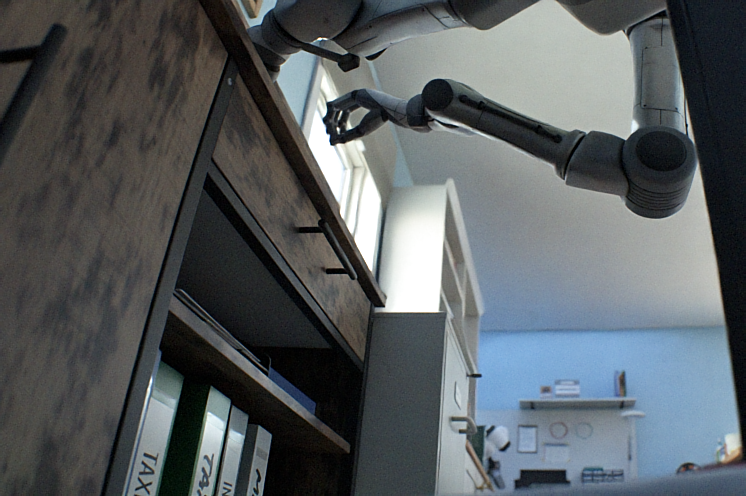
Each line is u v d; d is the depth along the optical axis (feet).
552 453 17.311
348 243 3.570
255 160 2.589
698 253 14.998
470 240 15.043
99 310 1.608
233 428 2.680
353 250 3.636
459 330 4.566
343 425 3.815
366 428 3.911
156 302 1.857
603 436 17.348
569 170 2.956
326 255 3.399
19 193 1.350
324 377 3.997
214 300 3.454
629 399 17.224
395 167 11.763
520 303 17.824
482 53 10.100
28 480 1.318
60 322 1.461
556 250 15.219
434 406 3.928
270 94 2.574
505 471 17.317
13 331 1.313
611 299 17.335
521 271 16.210
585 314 18.248
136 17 1.796
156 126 1.900
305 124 7.244
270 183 2.728
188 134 2.083
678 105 3.052
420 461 3.759
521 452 17.447
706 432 17.018
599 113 11.105
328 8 2.595
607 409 17.725
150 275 1.845
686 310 17.740
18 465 1.294
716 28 1.727
